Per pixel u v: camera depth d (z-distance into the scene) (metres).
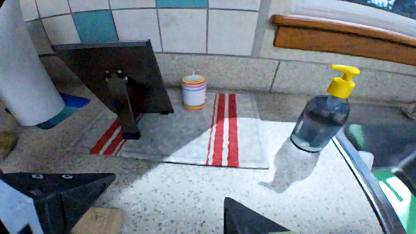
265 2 0.310
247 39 0.362
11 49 0.206
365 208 0.193
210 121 0.327
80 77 0.227
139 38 0.368
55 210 0.058
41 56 0.386
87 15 0.329
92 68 0.212
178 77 0.422
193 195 0.209
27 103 0.264
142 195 0.204
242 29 0.347
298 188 0.221
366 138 0.373
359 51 0.355
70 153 0.249
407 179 0.409
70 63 0.200
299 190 0.218
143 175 0.228
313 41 0.350
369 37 0.330
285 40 0.353
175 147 0.269
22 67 0.235
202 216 0.188
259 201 0.205
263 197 0.210
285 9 0.319
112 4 0.316
